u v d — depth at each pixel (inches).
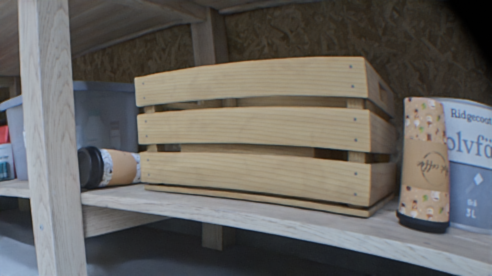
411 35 20.72
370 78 14.44
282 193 19.36
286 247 38.56
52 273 29.07
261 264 36.32
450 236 12.84
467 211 13.51
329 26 26.87
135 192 27.30
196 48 36.14
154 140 25.20
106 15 36.48
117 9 34.58
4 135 48.16
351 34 25.48
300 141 17.64
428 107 11.85
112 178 30.06
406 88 23.31
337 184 16.74
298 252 37.52
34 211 28.96
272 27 31.63
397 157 26.29
